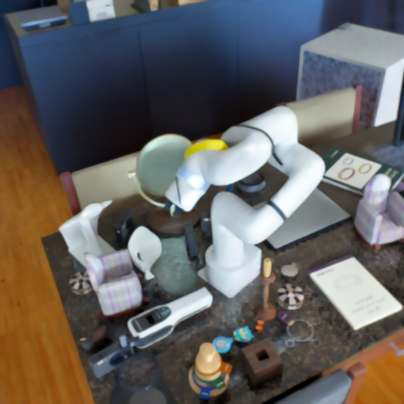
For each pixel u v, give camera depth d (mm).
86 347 1111
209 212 1533
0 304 2230
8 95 4089
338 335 1141
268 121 1064
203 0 2833
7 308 2209
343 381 959
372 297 1214
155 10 2646
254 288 1270
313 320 1179
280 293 1219
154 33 2707
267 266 1091
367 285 1246
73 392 1858
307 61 2407
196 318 1199
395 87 2277
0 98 4048
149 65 2803
